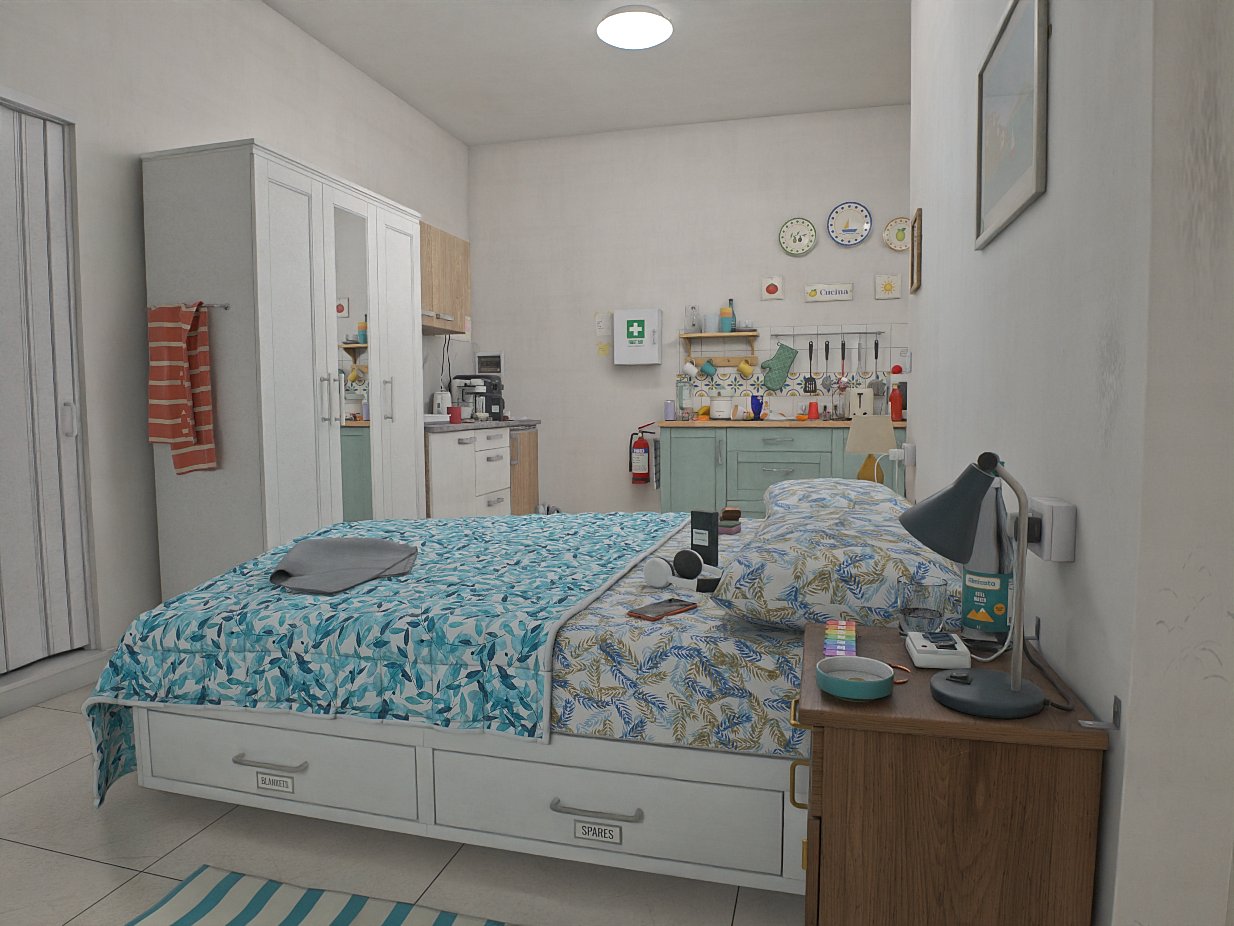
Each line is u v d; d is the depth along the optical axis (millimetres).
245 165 2657
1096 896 926
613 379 5281
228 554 2798
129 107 2746
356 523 2555
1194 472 818
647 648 1455
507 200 5384
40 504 2504
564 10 3530
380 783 1631
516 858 1610
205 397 2723
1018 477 1364
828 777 962
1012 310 1420
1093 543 978
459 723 1542
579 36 3789
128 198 2756
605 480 5349
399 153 4554
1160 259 812
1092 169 990
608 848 1504
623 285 5213
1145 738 850
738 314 5028
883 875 953
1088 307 1007
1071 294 1077
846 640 1148
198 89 3057
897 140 4695
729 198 4987
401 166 4580
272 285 2766
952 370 2080
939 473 2289
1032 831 903
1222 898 839
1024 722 903
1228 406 805
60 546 2568
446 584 1879
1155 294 815
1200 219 799
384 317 3471
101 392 2668
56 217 2521
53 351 2532
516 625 1525
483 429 4435
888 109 4695
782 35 3783
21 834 1672
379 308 3430
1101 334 958
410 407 3724
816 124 4812
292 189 2849
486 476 4484
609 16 3494
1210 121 789
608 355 5277
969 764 916
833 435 4351
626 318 5085
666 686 1441
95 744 1723
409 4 3454
